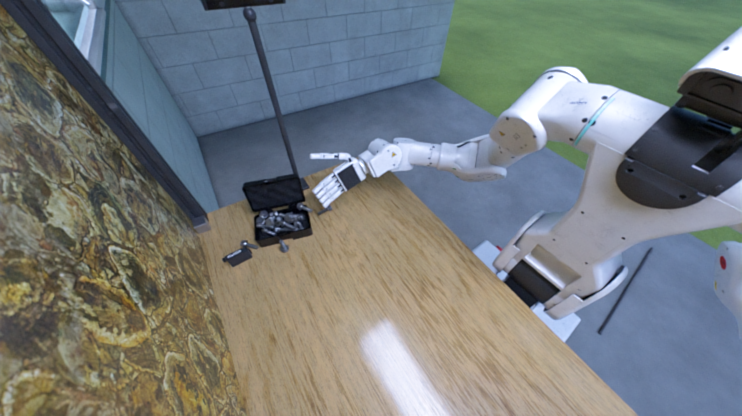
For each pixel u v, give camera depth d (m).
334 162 2.234
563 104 0.436
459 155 0.798
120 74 1.061
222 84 2.211
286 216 0.787
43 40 0.431
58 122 0.388
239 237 0.814
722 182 0.319
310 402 0.553
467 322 0.676
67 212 0.319
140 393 0.294
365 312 0.681
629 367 1.303
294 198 0.845
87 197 0.370
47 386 0.208
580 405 0.571
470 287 0.740
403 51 2.961
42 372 0.209
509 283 0.772
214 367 0.496
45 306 0.237
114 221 0.406
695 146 0.331
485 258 1.243
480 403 0.566
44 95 0.386
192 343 0.459
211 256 0.767
